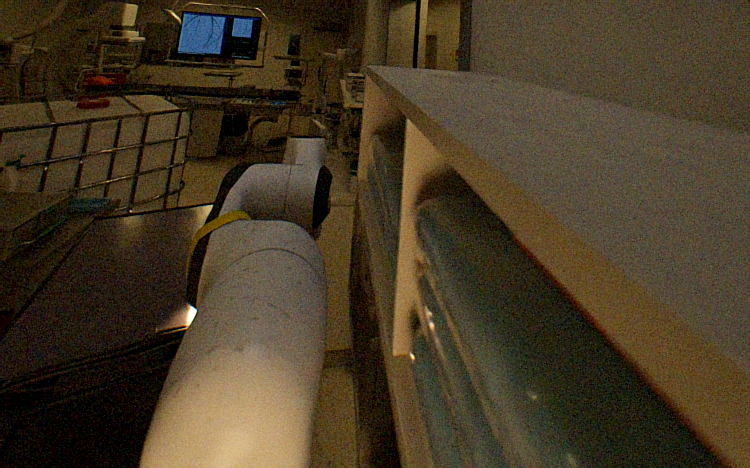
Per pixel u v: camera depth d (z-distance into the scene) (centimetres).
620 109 30.4
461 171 15.5
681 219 9.5
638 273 7.0
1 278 117.4
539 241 9.7
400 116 59.3
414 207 26.9
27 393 64.4
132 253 102.6
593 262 7.8
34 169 181.3
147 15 662.1
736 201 11.2
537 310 14.6
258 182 46.6
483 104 27.1
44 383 65.5
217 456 15.1
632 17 34.3
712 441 5.2
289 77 557.1
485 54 66.3
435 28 529.8
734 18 25.5
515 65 55.1
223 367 17.2
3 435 130.0
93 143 202.9
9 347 70.8
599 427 10.1
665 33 30.7
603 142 17.7
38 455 79.7
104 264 97.1
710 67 26.8
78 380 66.5
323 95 308.8
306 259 26.7
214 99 444.5
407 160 27.4
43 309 80.6
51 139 185.6
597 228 8.7
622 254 7.6
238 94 456.2
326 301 26.0
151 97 283.2
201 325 20.2
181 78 657.4
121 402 92.1
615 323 7.1
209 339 18.8
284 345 19.0
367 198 49.9
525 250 18.9
